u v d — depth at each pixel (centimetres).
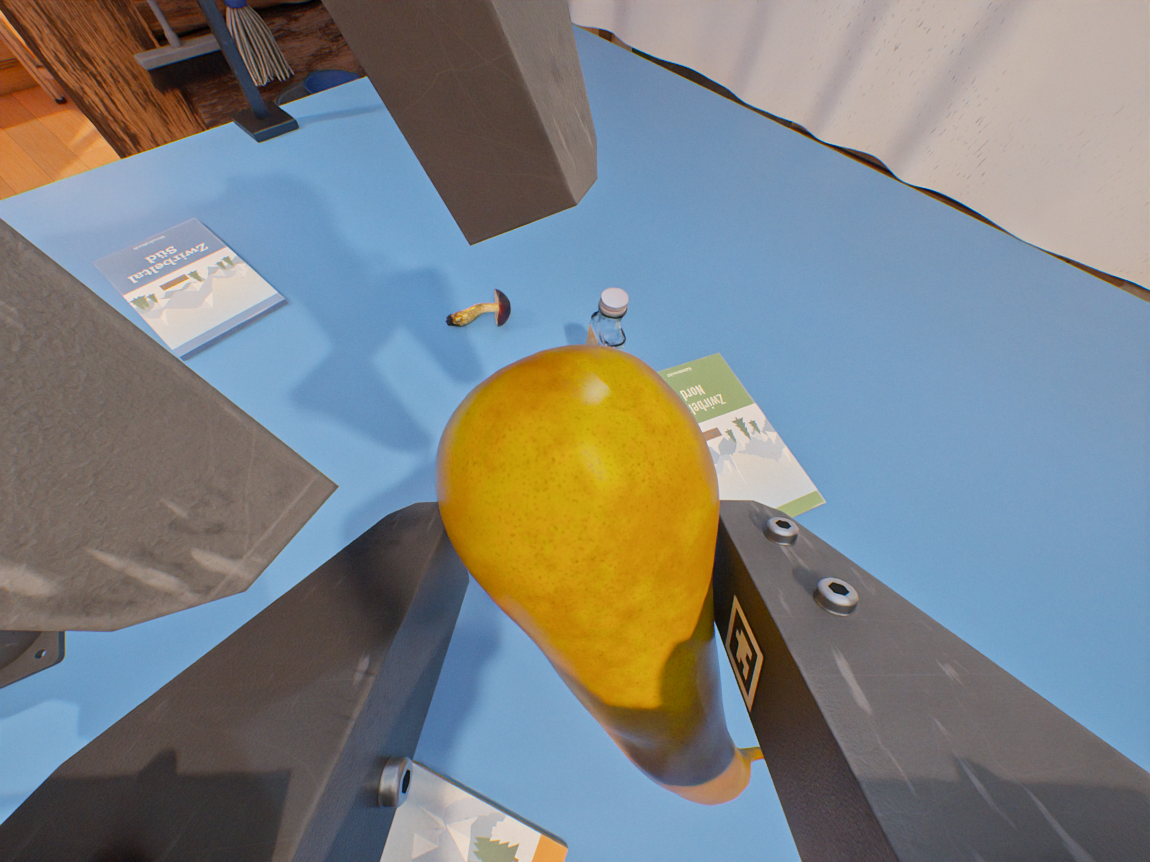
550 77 6.3
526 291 47.2
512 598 7.8
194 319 41.3
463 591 10.7
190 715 5.7
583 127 7.0
